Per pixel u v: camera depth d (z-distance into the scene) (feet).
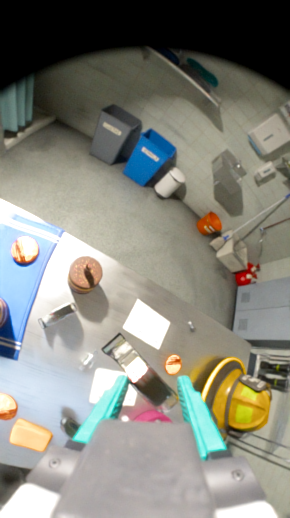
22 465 0.855
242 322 6.993
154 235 5.607
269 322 5.795
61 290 1.296
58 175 3.903
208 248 7.293
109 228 4.708
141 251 5.234
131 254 5.024
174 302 1.934
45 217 3.696
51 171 3.780
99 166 4.695
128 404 1.482
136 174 5.073
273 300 5.959
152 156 4.192
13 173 3.140
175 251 6.058
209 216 6.851
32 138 3.364
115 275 1.576
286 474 3.165
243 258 7.462
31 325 1.135
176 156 4.800
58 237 1.298
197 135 3.787
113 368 1.462
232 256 7.000
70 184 4.110
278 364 5.214
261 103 2.088
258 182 4.494
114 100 3.114
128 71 2.174
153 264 5.430
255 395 1.638
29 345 1.108
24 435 0.898
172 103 2.968
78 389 1.267
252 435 5.179
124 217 5.031
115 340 0.496
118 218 4.908
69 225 4.056
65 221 3.998
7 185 3.073
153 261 5.444
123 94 2.897
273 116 2.119
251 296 7.066
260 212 5.643
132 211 5.227
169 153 4.625
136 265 5.077
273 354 6.190
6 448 0.828
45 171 3.676
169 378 1.784
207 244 7.298
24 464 0.867
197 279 6.541
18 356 1.044
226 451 0.173
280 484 3.083
